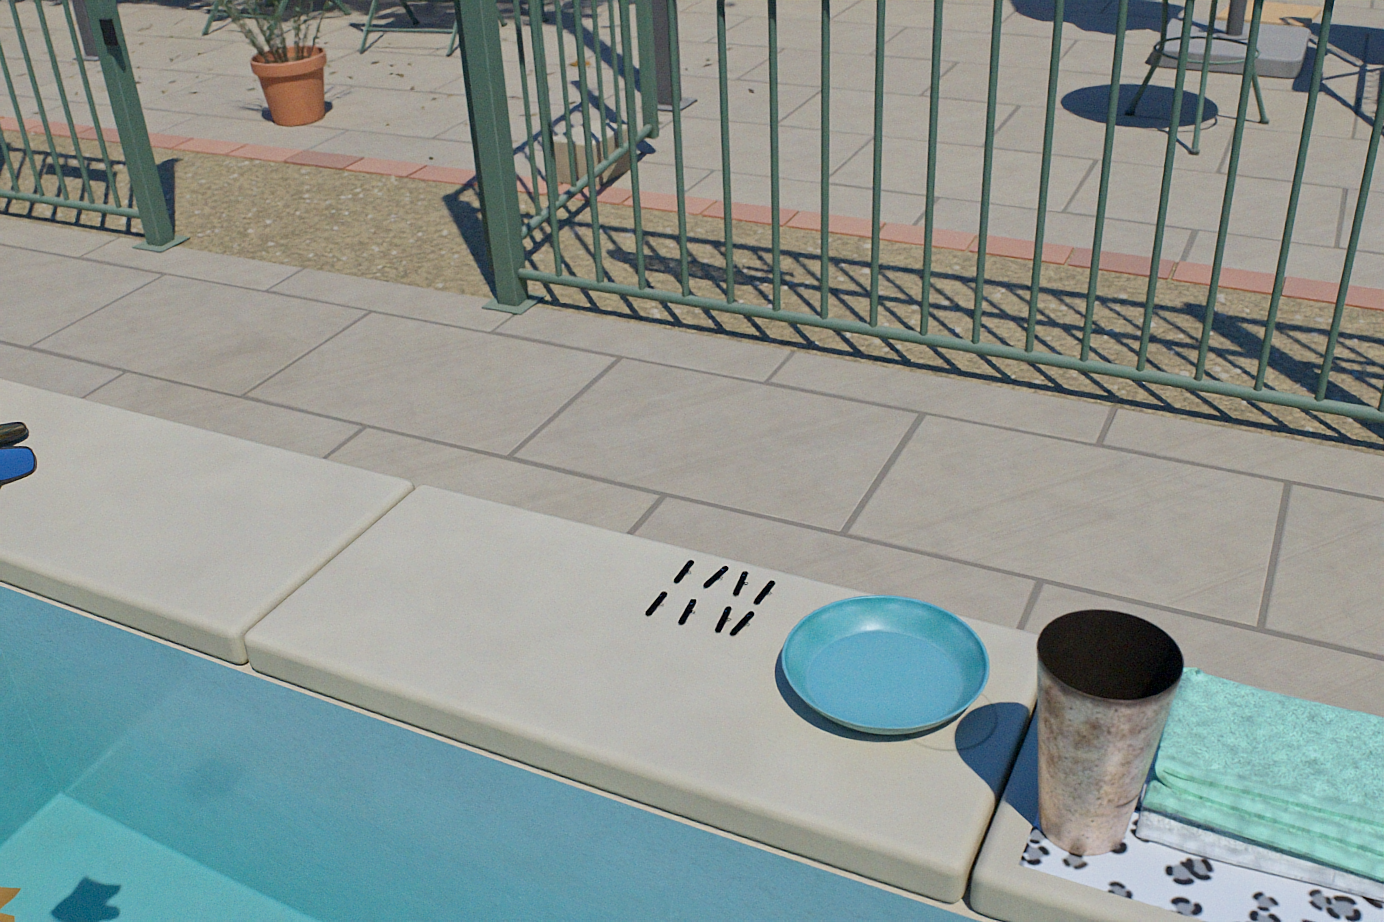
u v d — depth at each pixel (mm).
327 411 2447
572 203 3325
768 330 2649
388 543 1142
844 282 2831
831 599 1044
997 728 911
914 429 2289
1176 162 3376
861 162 3477
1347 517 1997
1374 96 3800
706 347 2593
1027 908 797
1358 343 2484
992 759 885
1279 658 1731
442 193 3441
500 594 1071
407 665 1000
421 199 3410
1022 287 2767
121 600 1099
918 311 2691
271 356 2658
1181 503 2052
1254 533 1974
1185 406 2311
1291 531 1973
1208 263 2825
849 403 2377
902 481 2146
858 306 2725
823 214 2381
